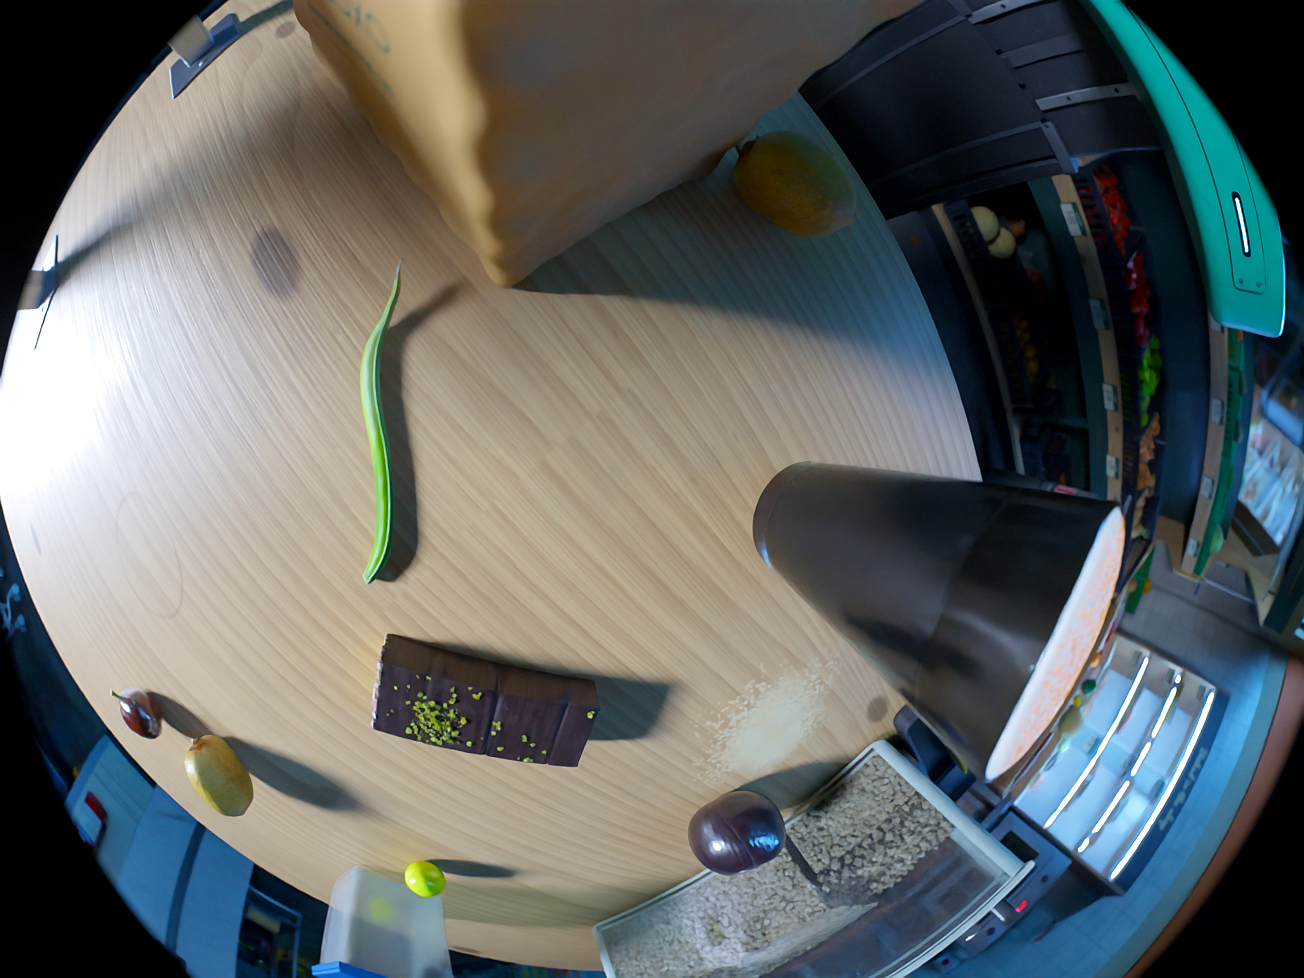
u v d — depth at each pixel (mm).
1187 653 854
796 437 196
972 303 1247
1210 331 385
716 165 142
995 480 1471
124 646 83
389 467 138
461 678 152
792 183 123
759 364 180
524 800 199
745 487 193
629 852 242
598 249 146
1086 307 757
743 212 160
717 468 186
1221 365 385
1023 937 562
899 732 297
